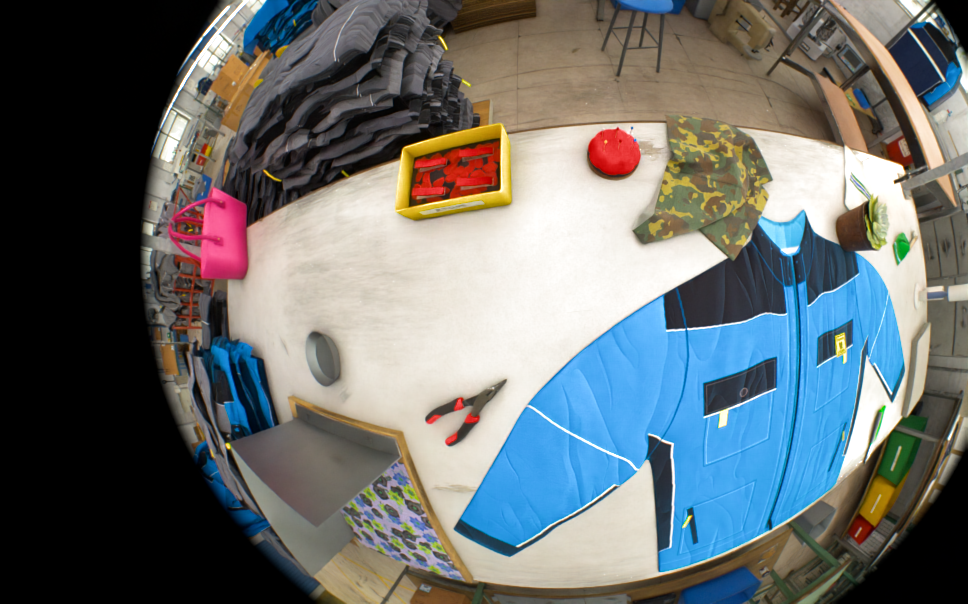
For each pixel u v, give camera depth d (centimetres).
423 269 33.3
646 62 122.6
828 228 34.8
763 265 33.2
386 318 32.0
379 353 31.1
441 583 56.3
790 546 63.9
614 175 34.2
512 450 29.0
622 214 34.7
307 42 28.4
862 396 28.7
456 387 30.7
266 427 21.0
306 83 26.8
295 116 32.5
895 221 35.8
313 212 34.8
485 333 32.0
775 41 136.6
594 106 116.2
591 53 123.2
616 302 32.8
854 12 76.1
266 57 95.4
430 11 92.1
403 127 55.4
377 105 43.0
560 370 31.2
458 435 28.3
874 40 41.9
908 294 32.3
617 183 35.4
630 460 28.8
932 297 24.6
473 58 123.4
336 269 33.1
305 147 43.0
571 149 36.2
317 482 12.6
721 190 32.4
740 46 119.7
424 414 29.8
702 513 26.1
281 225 34.4
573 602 50.1
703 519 25.8
